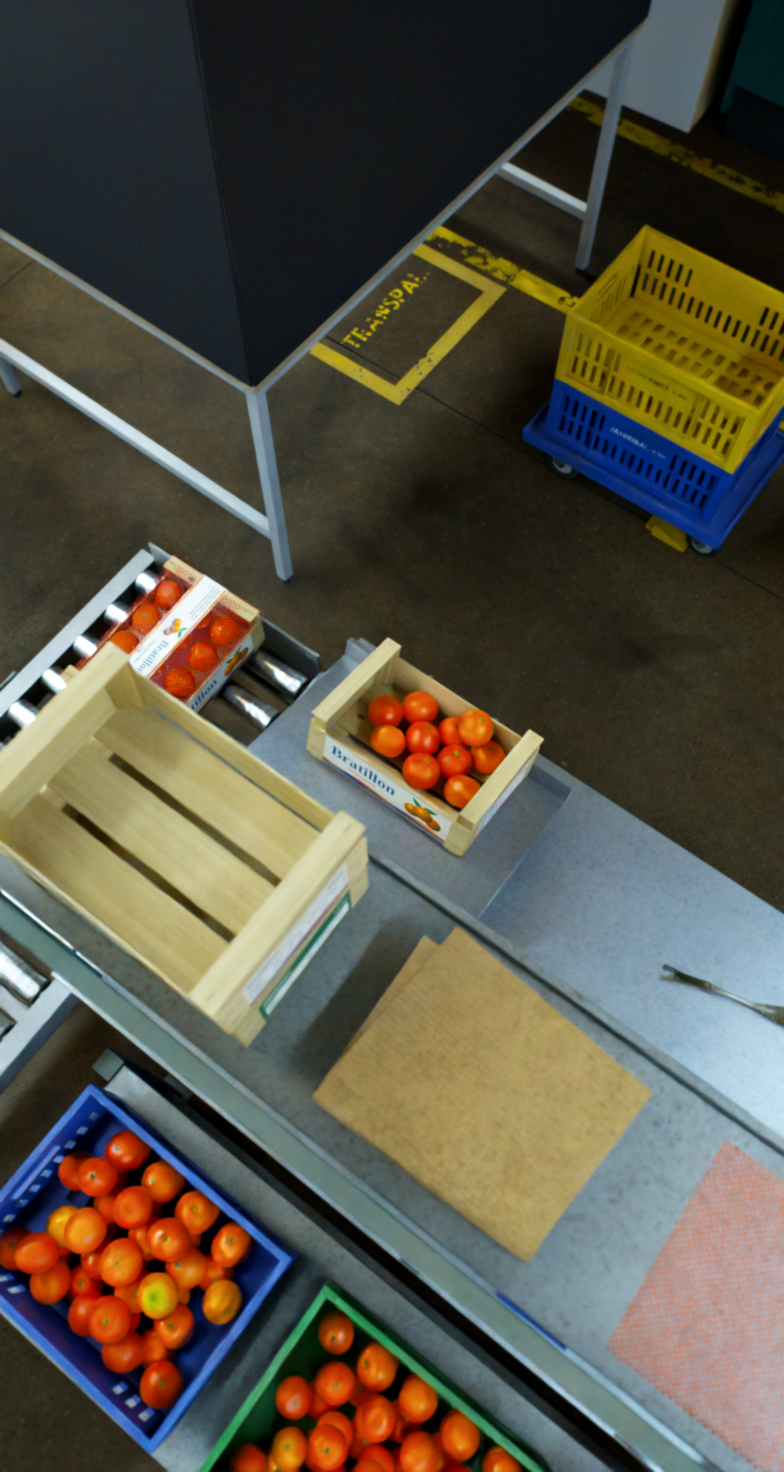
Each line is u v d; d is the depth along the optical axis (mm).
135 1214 1586
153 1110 1779
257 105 1673
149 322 2202
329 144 1877
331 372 3138
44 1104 2316
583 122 3570
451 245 3343
